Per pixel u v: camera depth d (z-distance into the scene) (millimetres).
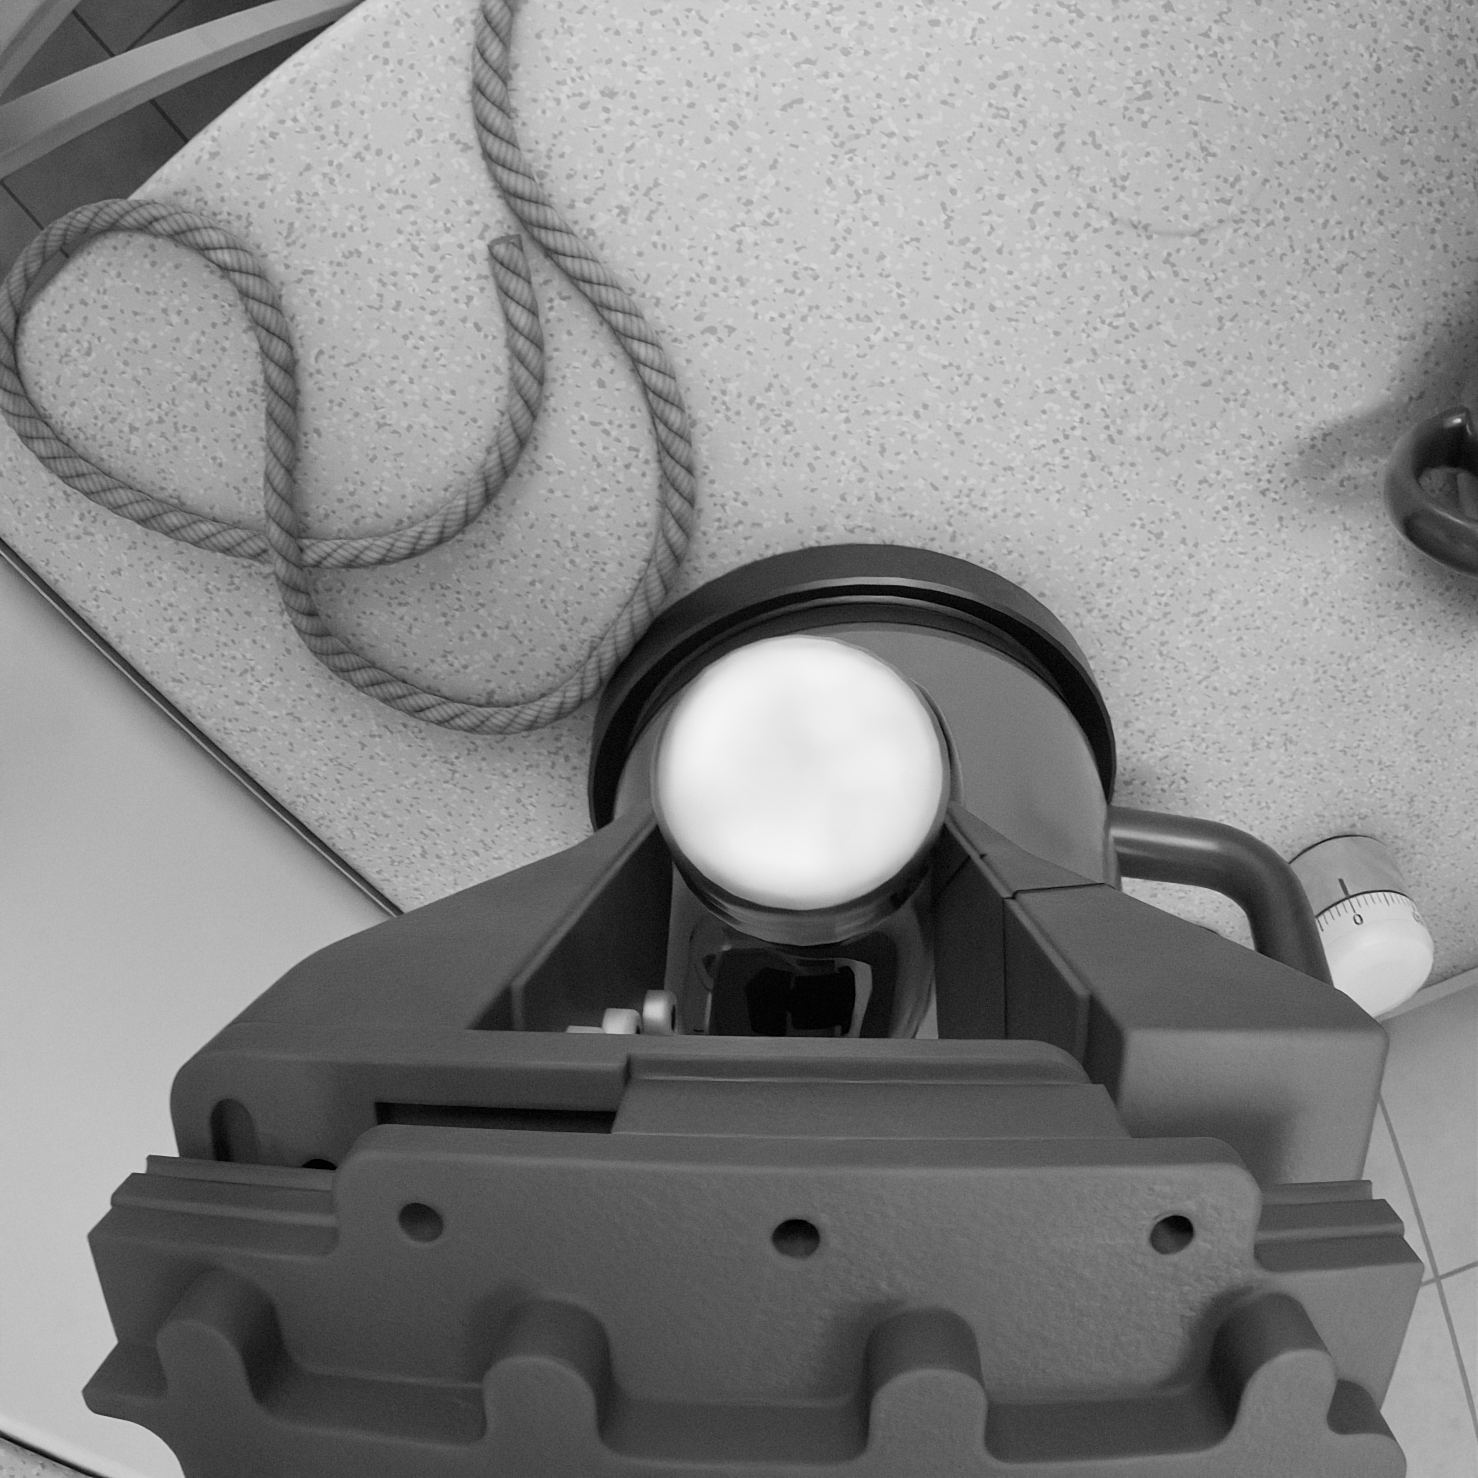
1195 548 380
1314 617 402
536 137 266
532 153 270
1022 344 324
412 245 287
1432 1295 496
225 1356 59
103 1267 64
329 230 279
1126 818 396
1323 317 311
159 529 338
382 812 456
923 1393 58
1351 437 344
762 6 241
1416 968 464
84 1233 312
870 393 336
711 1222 62
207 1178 71
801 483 360
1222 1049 78
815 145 274
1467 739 447
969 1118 69
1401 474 290
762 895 124
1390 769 460
